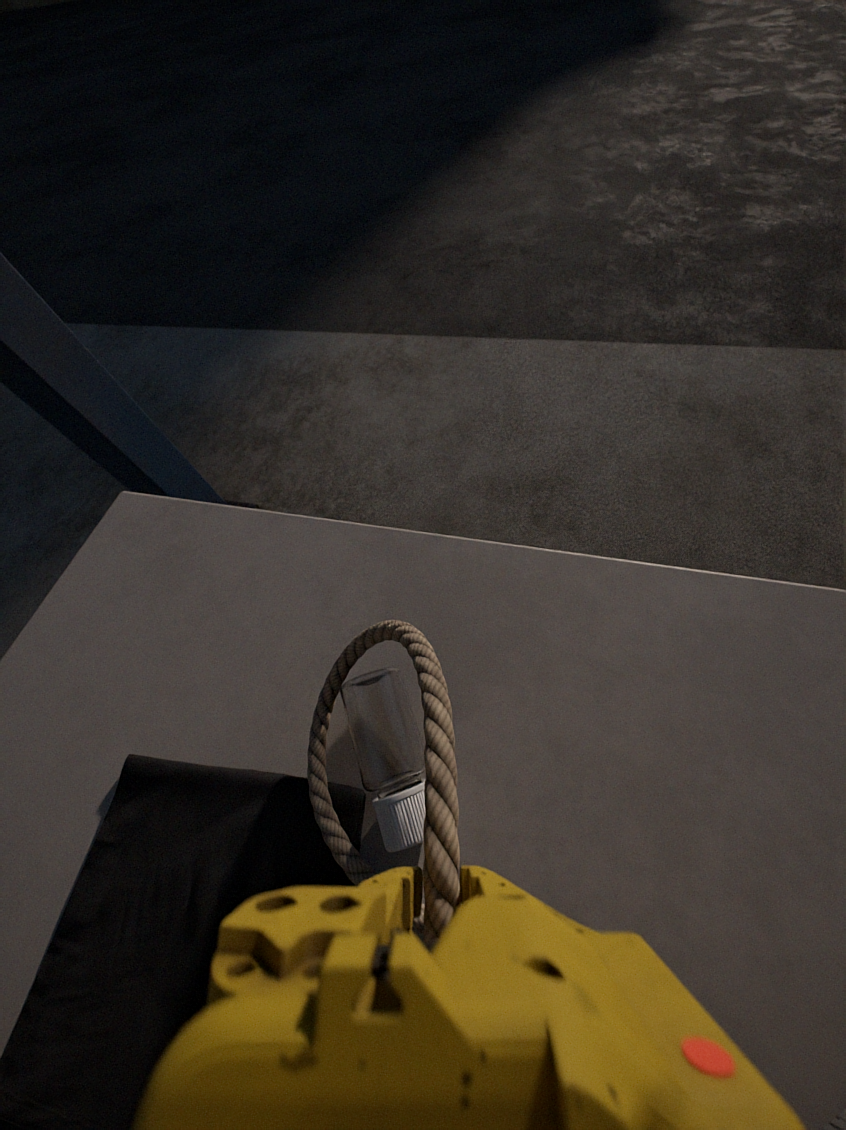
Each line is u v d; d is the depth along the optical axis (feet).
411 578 1.019
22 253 8.618
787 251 5.649
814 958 0.622
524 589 0.970
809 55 9.155
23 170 11.539
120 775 0.845
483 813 0.760
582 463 4.243
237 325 6.292
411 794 0.698
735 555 3.563
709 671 0.837
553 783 0.771
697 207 6.488
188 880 0.749
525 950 0.165
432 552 1.049
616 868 0.700
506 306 5.751
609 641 0.889
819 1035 0.585
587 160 7.777
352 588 1.023
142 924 0.724
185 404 5.472
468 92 10.541
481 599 0.970
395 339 5.662
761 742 0.766
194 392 5.579
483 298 5.911
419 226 7.222
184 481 3.617
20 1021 0.684
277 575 1.067
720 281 5.487
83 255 8.219
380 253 6.901
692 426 4.321
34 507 4.828
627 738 0.794
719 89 8.769
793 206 6.191
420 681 0.532
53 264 8.167
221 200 8.828
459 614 0.958
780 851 0.687
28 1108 0.627
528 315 5.592
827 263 5.420
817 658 0.826
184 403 5.485
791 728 0.772
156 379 5.829
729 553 3.578
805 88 8.290
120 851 0.784
